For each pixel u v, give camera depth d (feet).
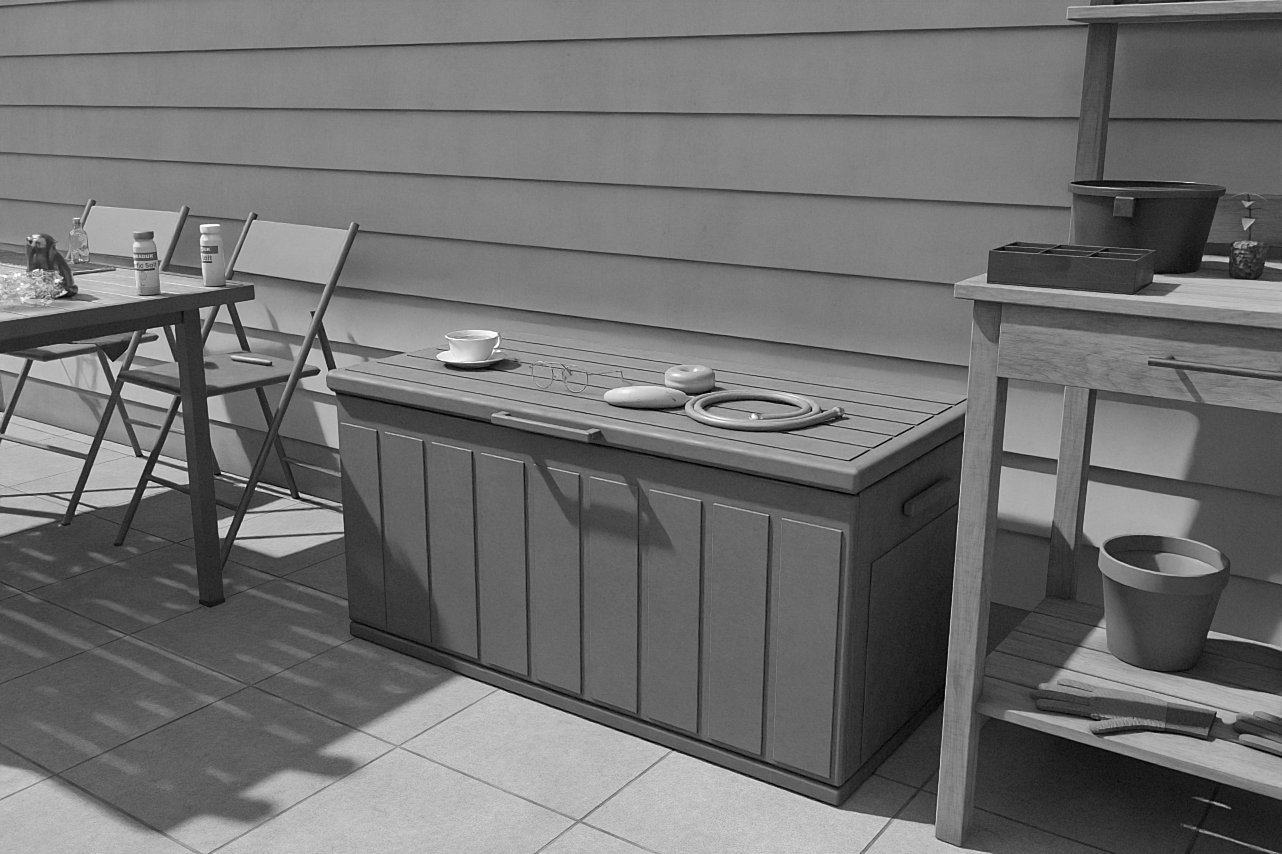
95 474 12.245
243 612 8.992
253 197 11.242
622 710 7.262
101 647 8.416
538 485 7.266
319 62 10.416
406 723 7.410
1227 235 6.448
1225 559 6.340
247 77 10.961
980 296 5.502
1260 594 6.974
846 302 8.068
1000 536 7.797
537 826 6.370
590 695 7.385
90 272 9.045
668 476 6.716
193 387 8.666
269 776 6.830
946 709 6.081
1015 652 6.561
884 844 6.226
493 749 7.119
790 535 6.333
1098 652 6.564
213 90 11.250
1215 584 6.161
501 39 9.225
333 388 8.085
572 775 6.849
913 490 6.707
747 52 8.115
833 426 6.767
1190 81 6.630
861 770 6.721
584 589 7.238
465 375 7.927
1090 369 5.316
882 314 7.935
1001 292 5.444
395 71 9.932
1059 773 6.884
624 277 9.052
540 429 6.961
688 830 6.339
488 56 9.364
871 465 6.130
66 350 10.766
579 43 8.870
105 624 8.781
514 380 7.792
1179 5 5.980
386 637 8.368
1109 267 5.243
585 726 7.381
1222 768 5.433
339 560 10.002
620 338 9.191
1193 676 6.296
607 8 8.650
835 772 6.484
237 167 11.314
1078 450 7.029
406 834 6.298
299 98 10.614
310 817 6.443
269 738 7.233
